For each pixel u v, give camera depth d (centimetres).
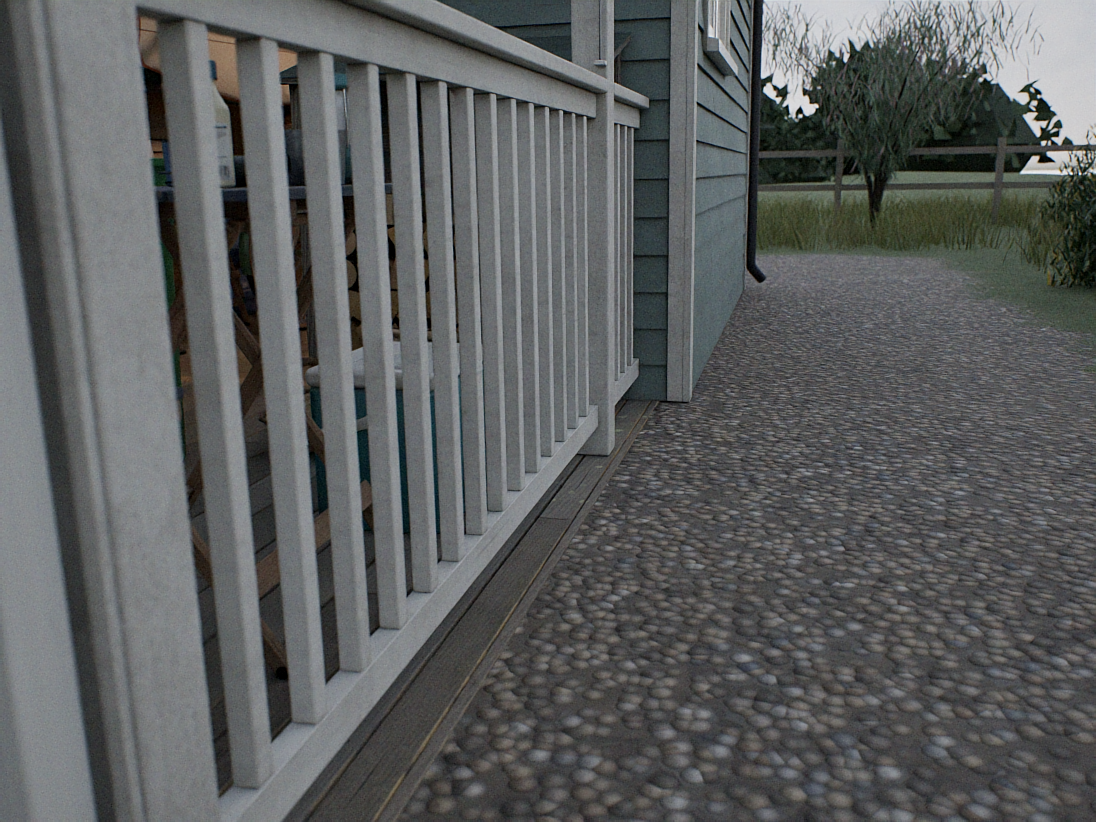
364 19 114.1
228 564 93.1
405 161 130.2
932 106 1132.9
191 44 82.7
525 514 192.2
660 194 310.3
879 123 1140.2
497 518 174.8
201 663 82.4
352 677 120.2
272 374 101.1
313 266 110.5
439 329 147.2
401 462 204.2
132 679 74.1
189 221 86.1
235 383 91.2
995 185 1222.3
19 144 66.0
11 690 65.8
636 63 303.6
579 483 239.5
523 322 194.3
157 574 76.2
